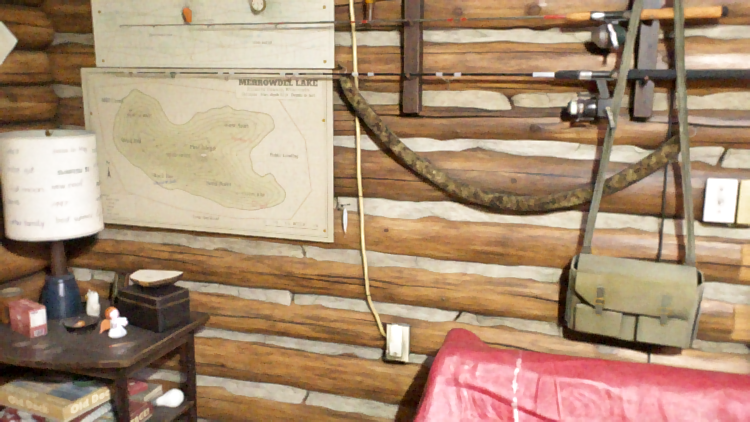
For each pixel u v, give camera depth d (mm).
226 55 2312
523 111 2055
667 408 1651
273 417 2524
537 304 2132
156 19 2374
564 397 1706
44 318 2205
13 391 2206
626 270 1890
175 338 2224
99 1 2434
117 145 2513
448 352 1805
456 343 1838
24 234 2211
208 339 2584
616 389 1684
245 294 2498
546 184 2054
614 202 2009
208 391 2613
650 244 1999
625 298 1886
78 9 2483
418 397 2321
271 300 2459
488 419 1743
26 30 2441
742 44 1846
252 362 2509
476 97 2096
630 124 1957
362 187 2252
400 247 2252
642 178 1970
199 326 2584
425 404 1752
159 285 2258
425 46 2122
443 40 2104
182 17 2340
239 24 2218
